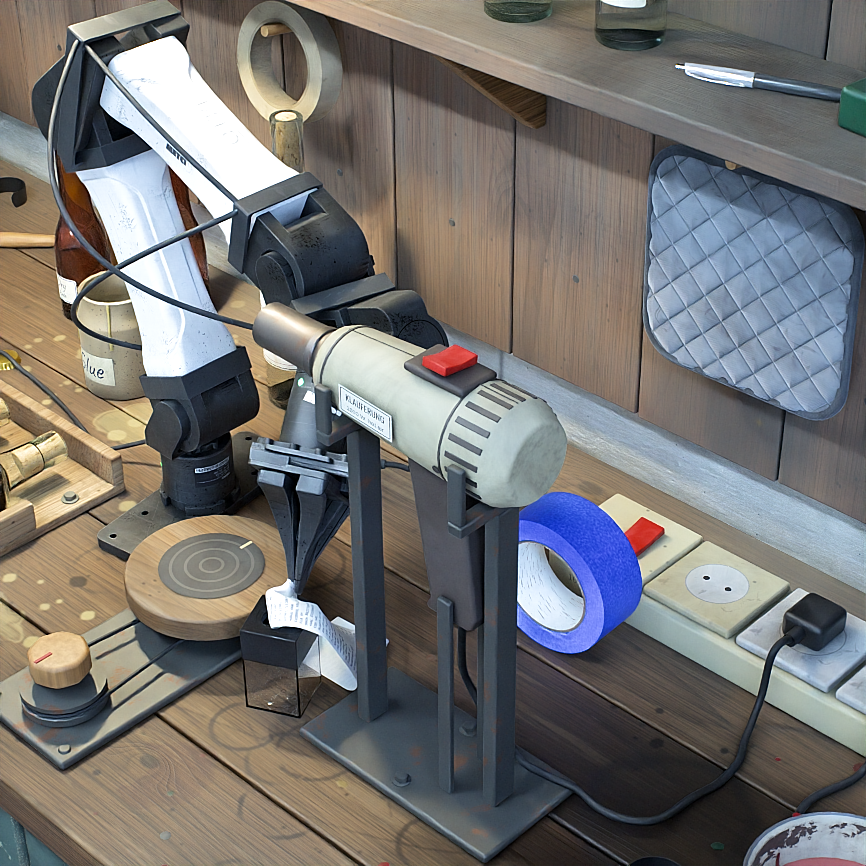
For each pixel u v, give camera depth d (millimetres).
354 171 1735
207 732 1397
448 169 1641
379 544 1313
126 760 1373
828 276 1336
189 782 1353
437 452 1148
